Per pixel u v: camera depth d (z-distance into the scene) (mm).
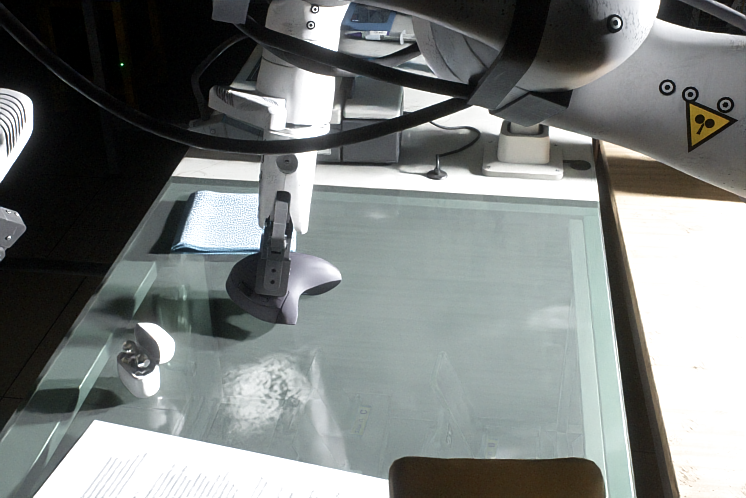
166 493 820
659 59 520
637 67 520
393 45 1709
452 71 486
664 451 897
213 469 843
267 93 931
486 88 458
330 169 1315
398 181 1285
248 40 4471
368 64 460
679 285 1103
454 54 472
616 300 2148
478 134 1396
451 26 425
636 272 1125
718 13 549
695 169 529
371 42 1722
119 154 3316
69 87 3696
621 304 2152
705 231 1201
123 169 3400
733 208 1249
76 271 2851
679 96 516
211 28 4608
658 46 522
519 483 532
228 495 817
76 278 2826
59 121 3735
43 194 3252
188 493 819
